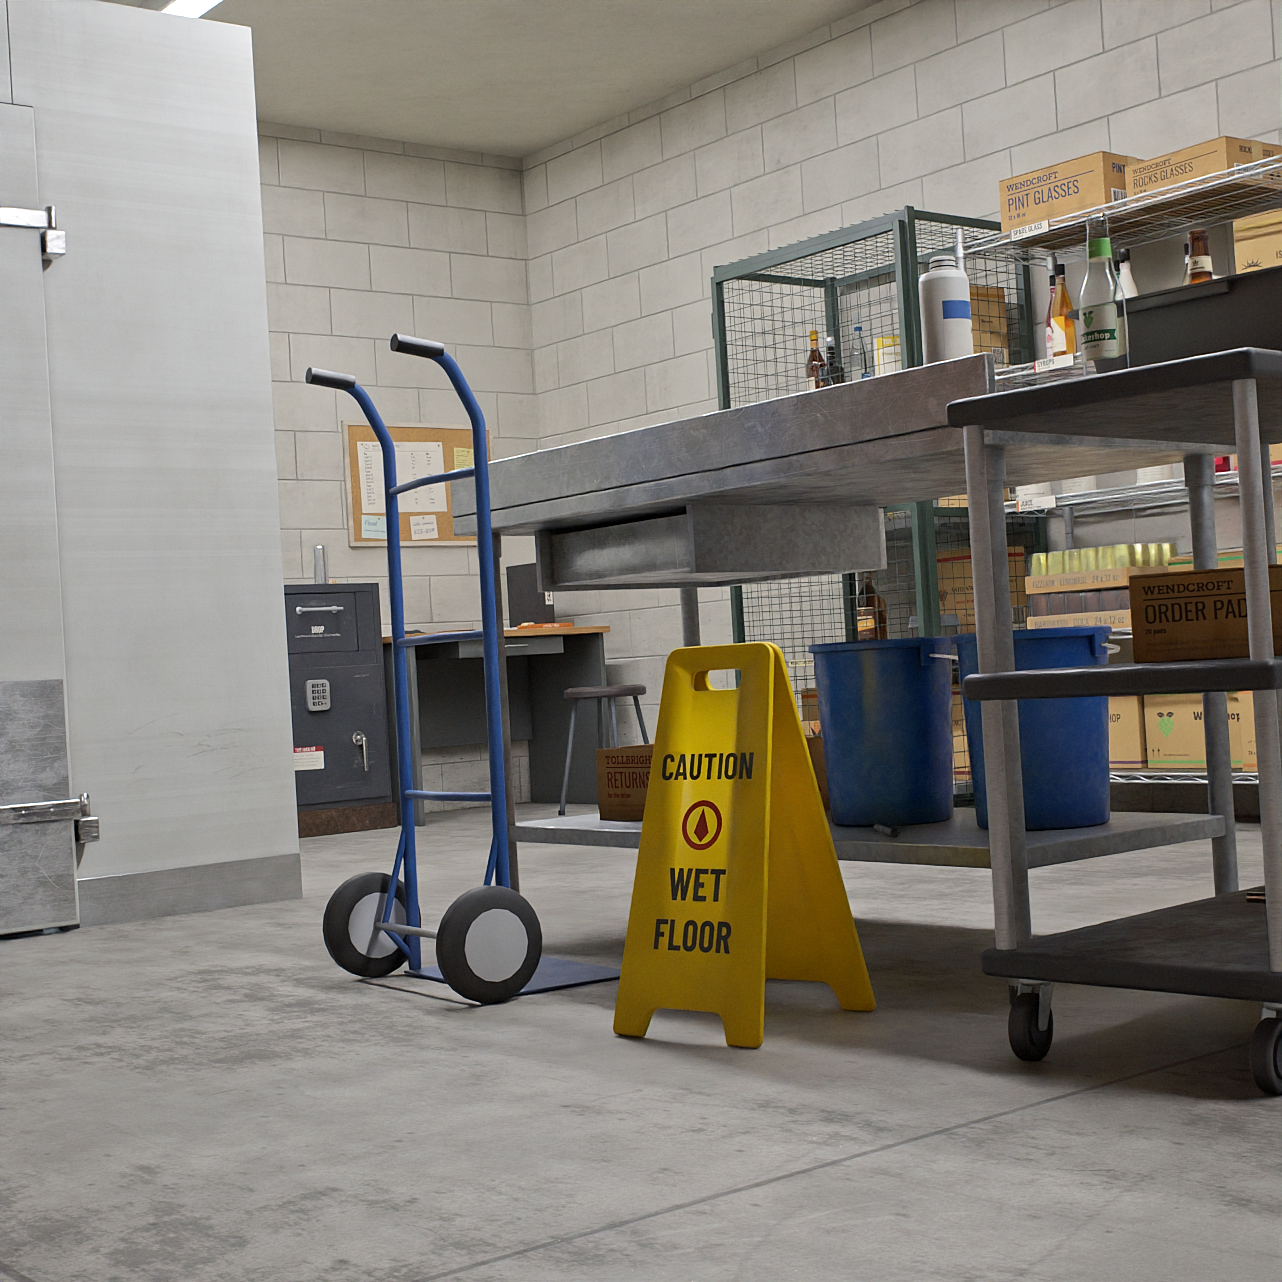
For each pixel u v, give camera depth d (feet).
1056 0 20.541
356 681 24.222
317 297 26.153
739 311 24.745
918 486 11.582
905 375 9.876
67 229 15.796
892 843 10.315
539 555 13.177
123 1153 7.693
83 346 15.832
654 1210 6.417
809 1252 5.859
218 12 21.573
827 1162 6.894
